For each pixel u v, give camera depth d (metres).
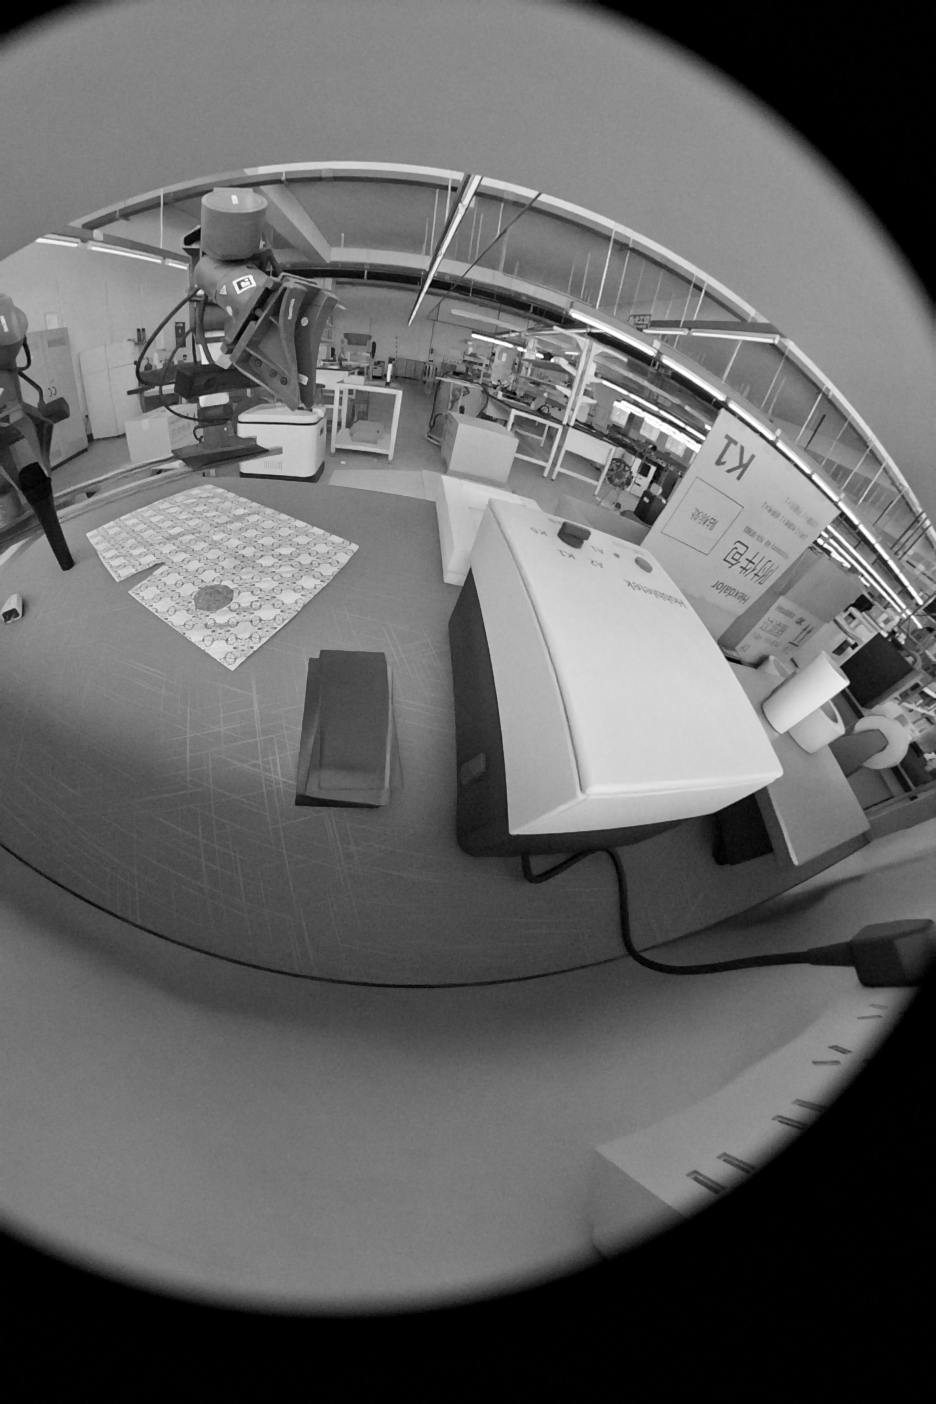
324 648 0.372
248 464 2.303
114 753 0.266
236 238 0.161
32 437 0.278
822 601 0.244
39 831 0.199
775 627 0.332
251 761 0.279
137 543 0.493
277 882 0.211
